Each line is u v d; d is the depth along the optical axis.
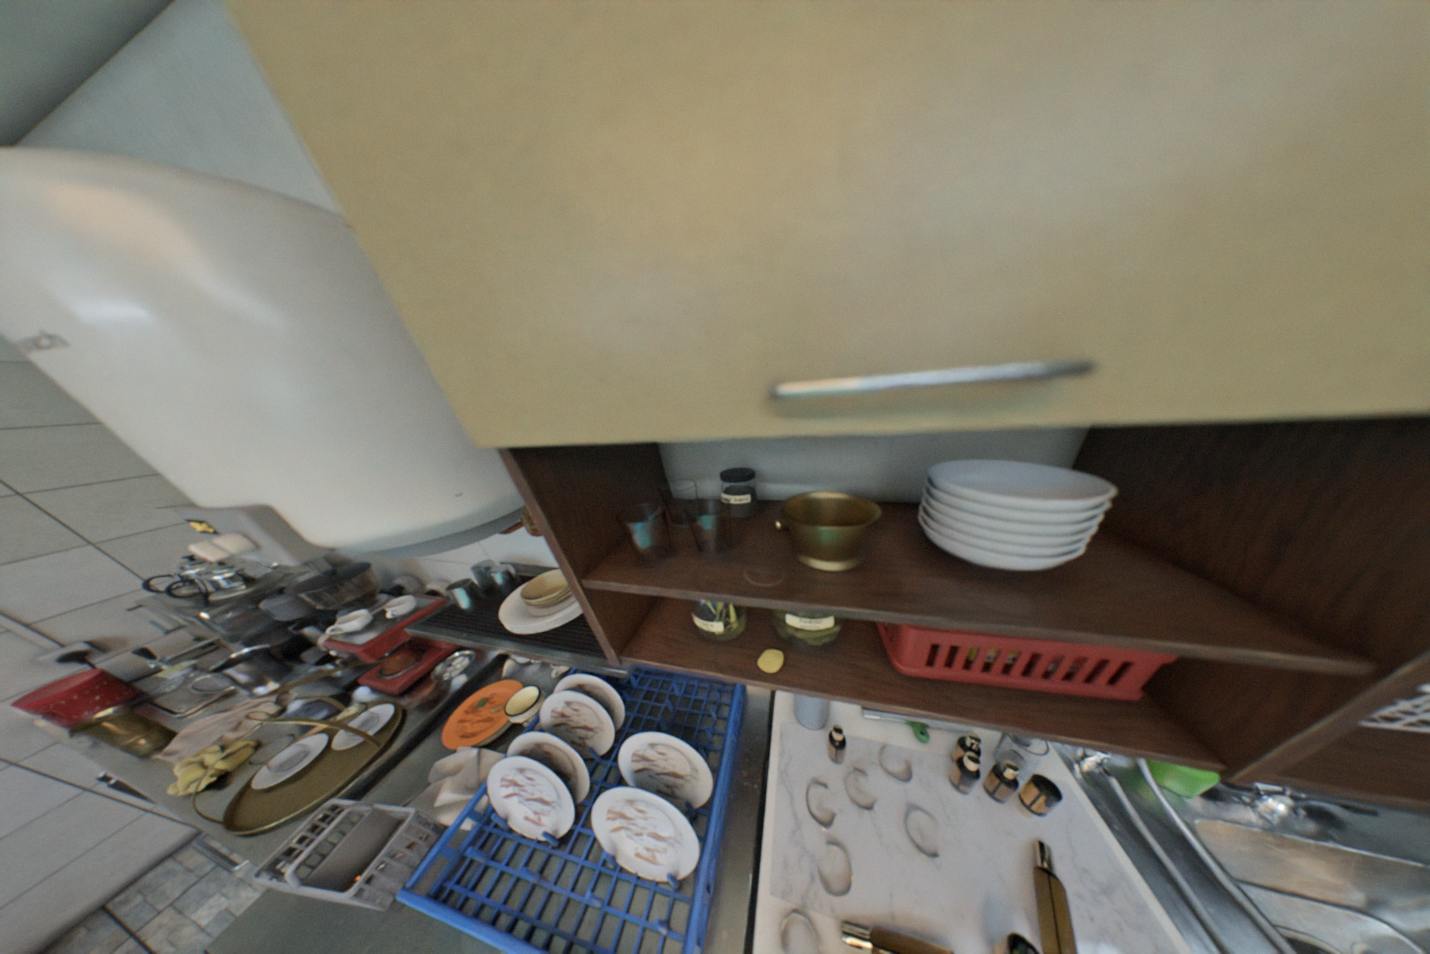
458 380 0.245
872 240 0.145
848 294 0.157
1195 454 0.305
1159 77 0.106
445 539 0.456
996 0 0.107
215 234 0.247
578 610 0.676
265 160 0.511
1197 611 0.263
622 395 0.217
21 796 0.868
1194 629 0.247
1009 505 0.277
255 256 0.261
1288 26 0.097
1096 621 0.262
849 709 0.752
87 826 0.946
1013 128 0.119
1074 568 0.330
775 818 0.574
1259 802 0.548
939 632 0.344
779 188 0.144
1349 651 0.219
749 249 0.158
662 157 0.148
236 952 0.477
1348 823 0.516
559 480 0.356
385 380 0.332
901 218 0.139
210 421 0.278
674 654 0.459
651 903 0.490
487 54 0.145
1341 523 0.223
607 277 0.181
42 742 0.893
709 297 0.173
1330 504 0.227
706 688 0.835
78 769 0.936
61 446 0.922
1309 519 0.237
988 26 0.109
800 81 0.126
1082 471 0.429
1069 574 0.322
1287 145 0.107
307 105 0.174
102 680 0.886
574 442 0.248
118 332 0.242
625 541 0.478
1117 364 0.146
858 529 0.317
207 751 0.716
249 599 0.955
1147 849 0.507
